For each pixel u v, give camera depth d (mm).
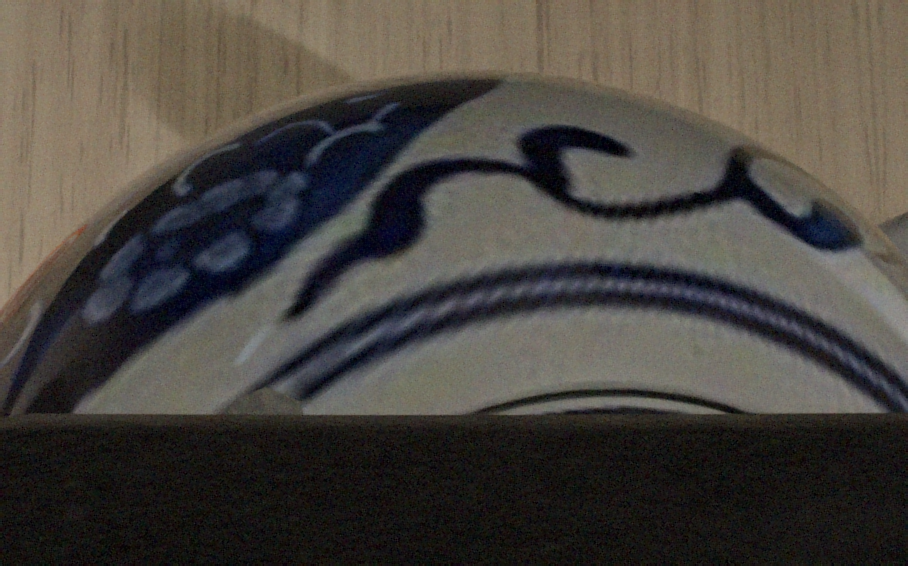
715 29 353
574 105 132
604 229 119
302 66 347
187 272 121
